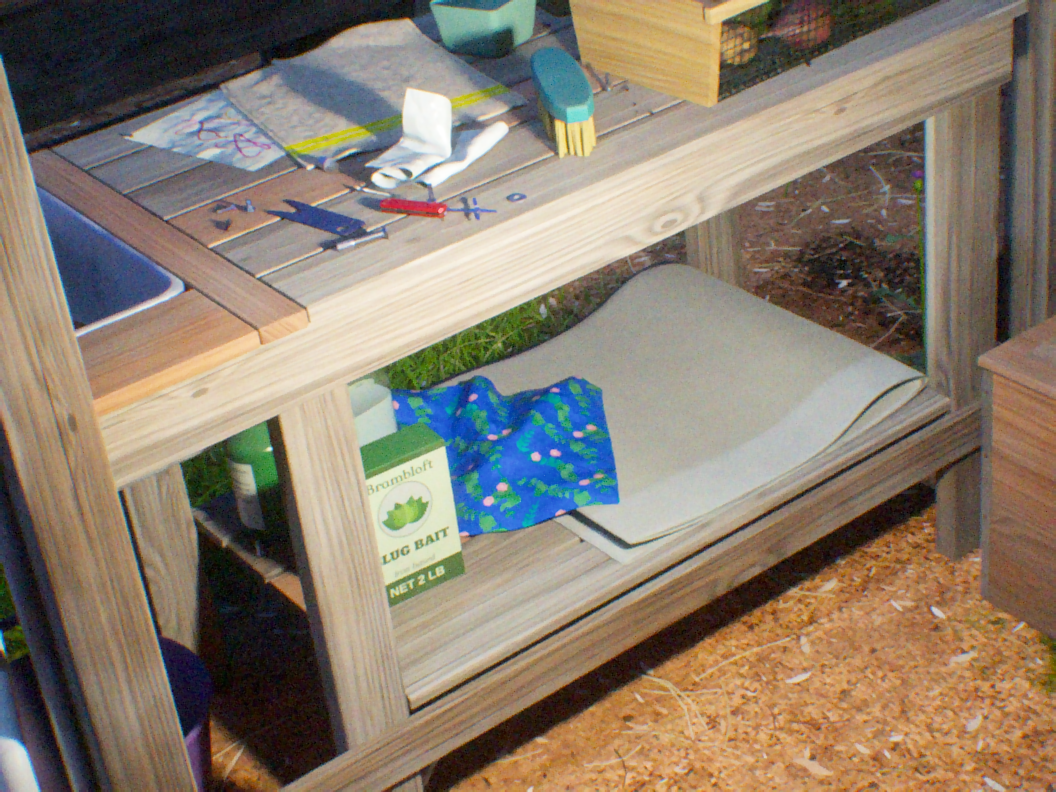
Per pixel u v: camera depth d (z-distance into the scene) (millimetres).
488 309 2146
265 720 2775
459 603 2486
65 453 1769
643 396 2836
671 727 2660
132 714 1925
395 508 2428
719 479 2631
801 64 2390
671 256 3864
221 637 2818
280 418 2053
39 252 1679
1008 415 2615
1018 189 2946
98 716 1901
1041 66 2811
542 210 2130
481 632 2423
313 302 1996
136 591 1873
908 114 2447
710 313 2929
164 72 3685
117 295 2232
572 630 2435
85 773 1957
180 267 2104
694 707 2690
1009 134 2916
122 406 1894
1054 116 2839
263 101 2483
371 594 2222
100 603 1853
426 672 2367
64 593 1824
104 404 1881
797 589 2892
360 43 2620
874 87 2391
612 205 2200
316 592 2173
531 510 2612
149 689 1926
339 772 2269
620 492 2602
